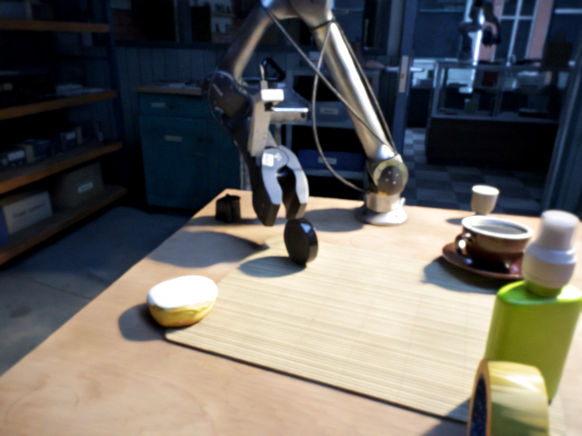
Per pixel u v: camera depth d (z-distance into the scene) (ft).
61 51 10.461
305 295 2.169
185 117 9.349
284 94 6.789
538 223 3.141
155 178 9.938
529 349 1.428
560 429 1.456
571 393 1.626
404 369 1.699
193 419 1.476
